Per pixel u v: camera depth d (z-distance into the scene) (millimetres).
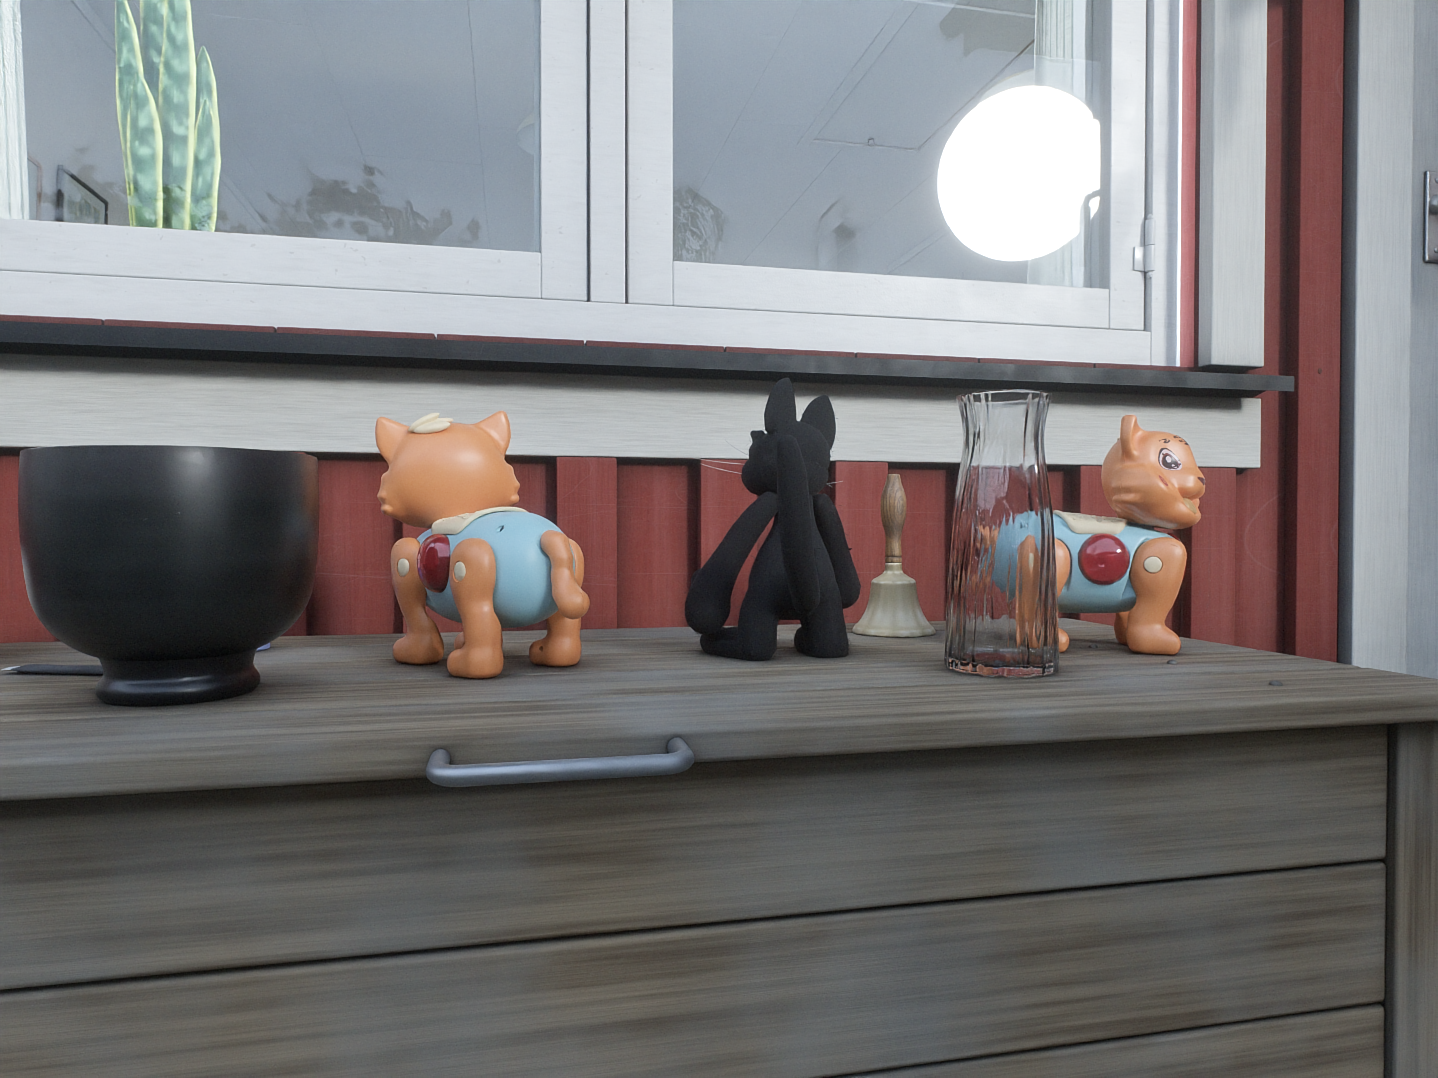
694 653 763
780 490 647
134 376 954
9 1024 440
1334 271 1275
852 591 771
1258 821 592
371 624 1029
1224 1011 589
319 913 470
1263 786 592
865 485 1130
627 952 505
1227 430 1241
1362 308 1281
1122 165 1267
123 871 450
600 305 1106
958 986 548
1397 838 610
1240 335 1239
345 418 999
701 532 1087
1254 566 1280
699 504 1092
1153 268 1266
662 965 509
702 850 513
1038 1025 560
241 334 927
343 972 473
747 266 1155
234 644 546
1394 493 1298
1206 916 585
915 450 1144
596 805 500
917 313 1205
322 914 470
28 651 774
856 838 533
